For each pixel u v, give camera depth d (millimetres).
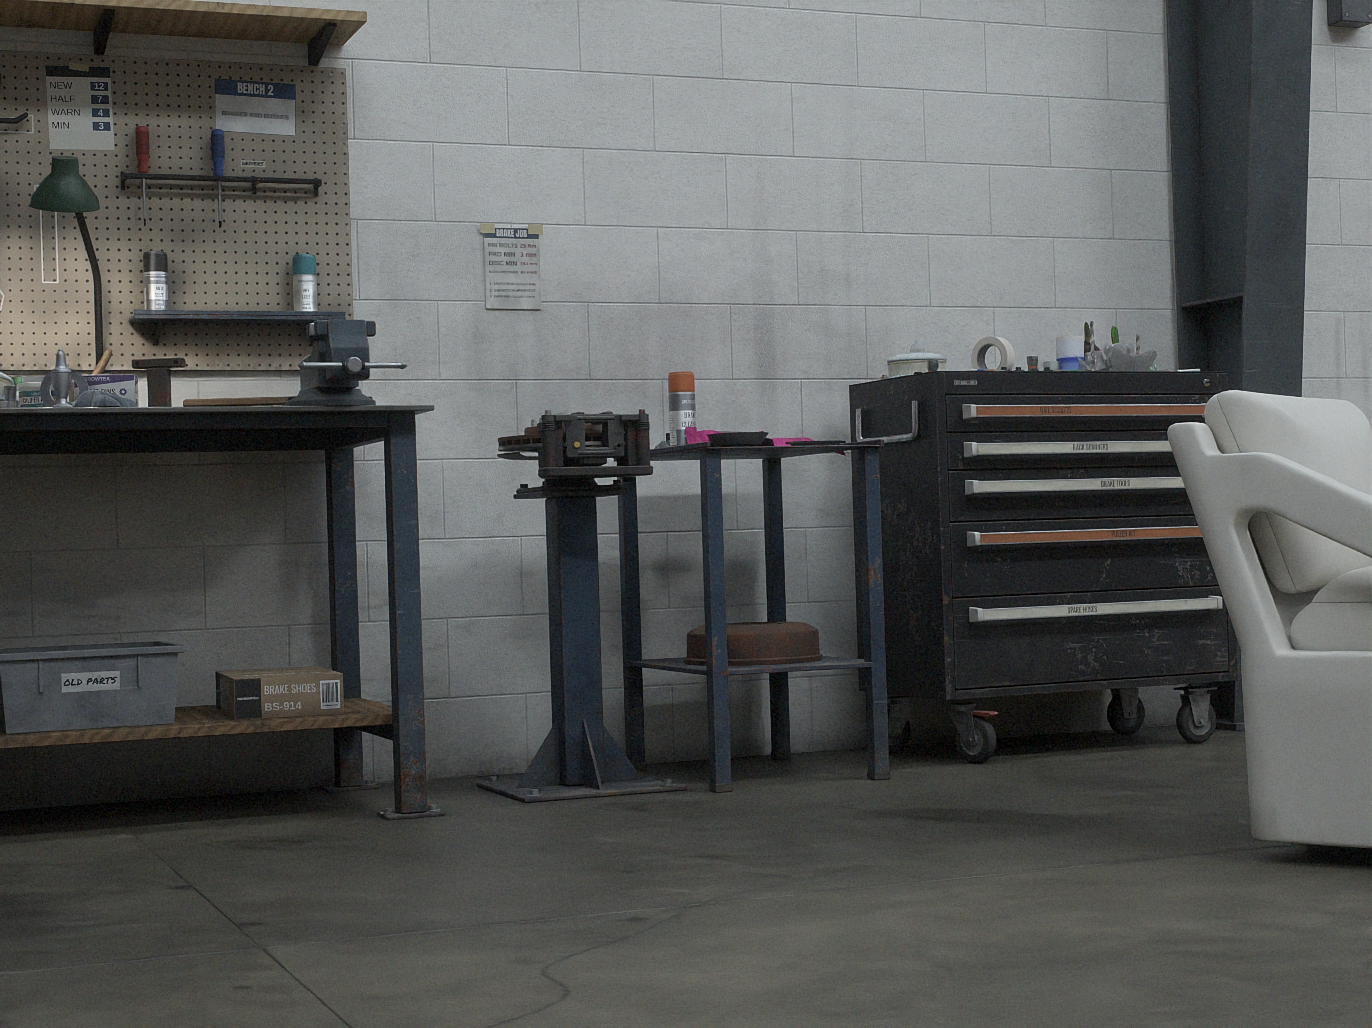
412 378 5460
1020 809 4505
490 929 3295
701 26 5777
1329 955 2896
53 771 5114
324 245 5363
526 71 5591
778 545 5663
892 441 5532
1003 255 6107
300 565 5343
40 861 4196
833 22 5924
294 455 5344
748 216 5816
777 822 4423
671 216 5732
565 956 3060
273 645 5314
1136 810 4431
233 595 5280
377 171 5438
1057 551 5502
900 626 5560
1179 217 6281
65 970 3075
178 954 3170
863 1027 2561
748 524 5796
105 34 5083
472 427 5516
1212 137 6258
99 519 5166
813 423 5874
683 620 5720
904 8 6006
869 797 4793
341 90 5388
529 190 5587
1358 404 6557
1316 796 3621
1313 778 3622
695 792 4993
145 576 5203
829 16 5919
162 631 5215
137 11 5006
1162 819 4283
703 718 5735
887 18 5986
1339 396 6531
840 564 5895
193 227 5244
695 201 5759
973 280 6069
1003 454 5443
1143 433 5617
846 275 5921
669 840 4208
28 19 5048
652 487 5695
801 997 2738
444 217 5500
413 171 5473
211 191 5262
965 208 6065
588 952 3084
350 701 5166
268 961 3094
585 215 5642
